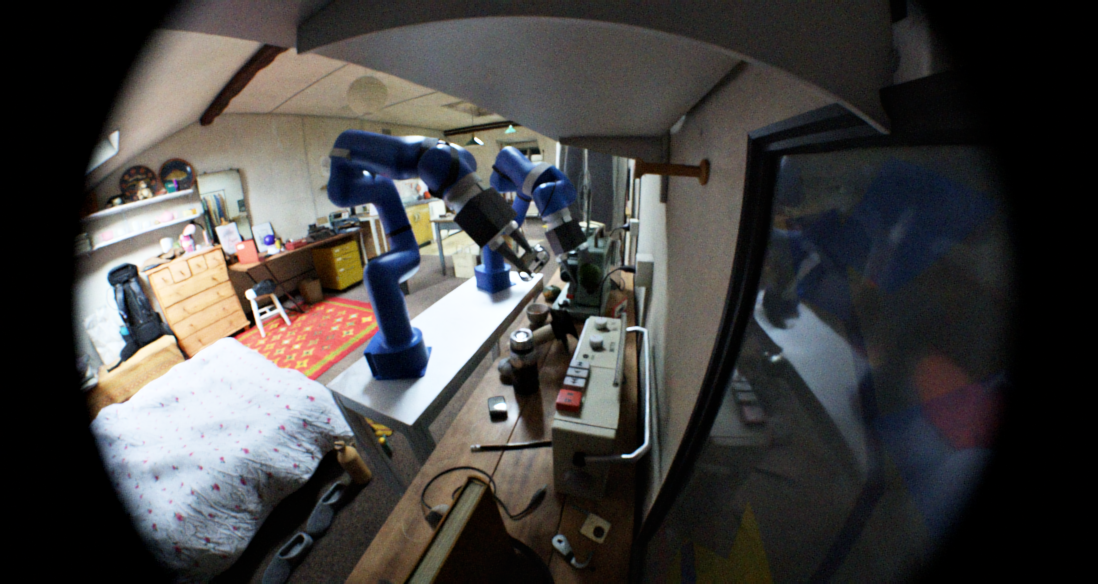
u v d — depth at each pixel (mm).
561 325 700
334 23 58
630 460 291
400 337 590
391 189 575
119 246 939
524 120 320
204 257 1655
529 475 421
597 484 347
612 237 1695
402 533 309
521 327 887
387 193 569
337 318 2454
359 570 243
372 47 94
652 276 642
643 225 962
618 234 1656
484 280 1069
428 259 4317
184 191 1414
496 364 712
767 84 108
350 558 659
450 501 369
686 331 295
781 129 84
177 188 1345
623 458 296
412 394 552
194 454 509
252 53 1020
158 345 1145
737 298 141
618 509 356
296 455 792
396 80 2487
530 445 475
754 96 126
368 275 516
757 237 122
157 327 1220
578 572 272
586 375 391
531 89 197
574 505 365
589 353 459
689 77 152
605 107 257
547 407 571
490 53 126
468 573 176
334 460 1052
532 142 6804
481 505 198
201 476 470
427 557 148
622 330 485
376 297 537
